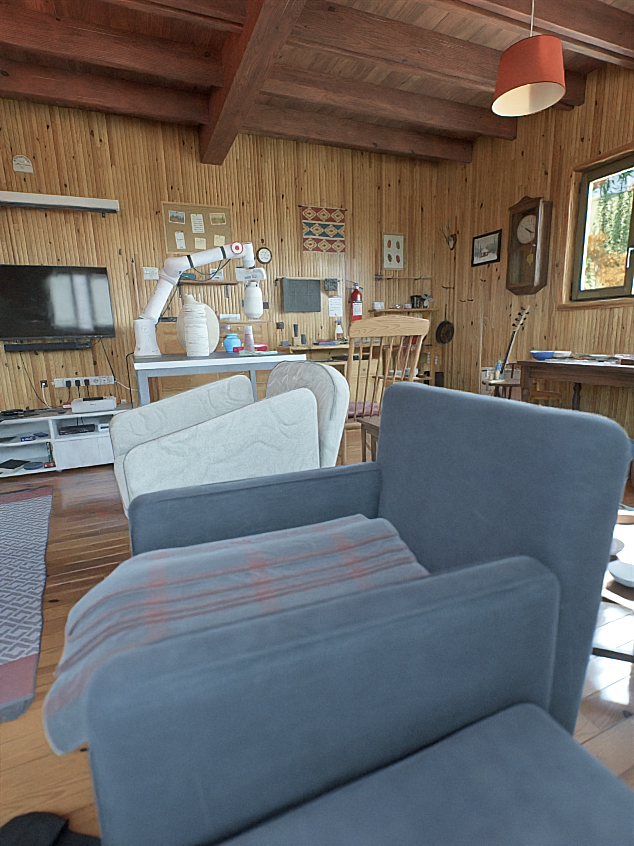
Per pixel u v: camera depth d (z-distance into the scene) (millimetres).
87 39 2418
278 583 829
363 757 615
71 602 1650
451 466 943
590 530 686
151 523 1049
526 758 571
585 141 3136
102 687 495
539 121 3452
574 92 3061
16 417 3156
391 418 1193
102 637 713
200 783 533
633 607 917
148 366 2083
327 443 1696
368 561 891
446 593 644
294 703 558
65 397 3622
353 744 604
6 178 3221
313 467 1644
